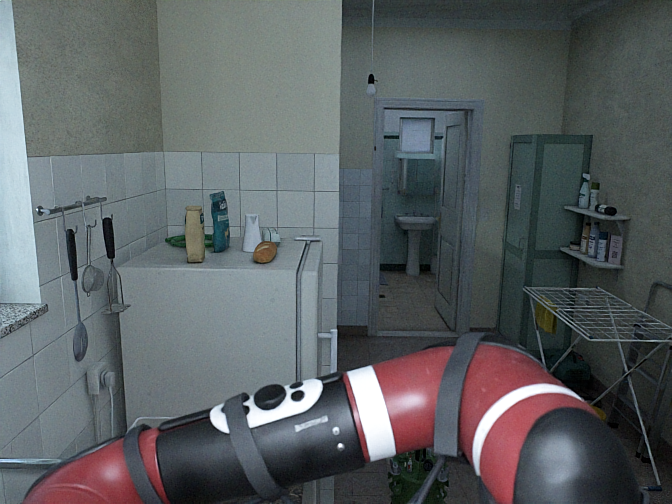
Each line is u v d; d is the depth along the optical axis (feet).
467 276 16.543
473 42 15.226
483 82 15.442
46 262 4.184
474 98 15.530
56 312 4.345
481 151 15.828
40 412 4.132
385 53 15.282
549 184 13.997
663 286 10.698
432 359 1.669
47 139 4.170
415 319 18.605
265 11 6.617
